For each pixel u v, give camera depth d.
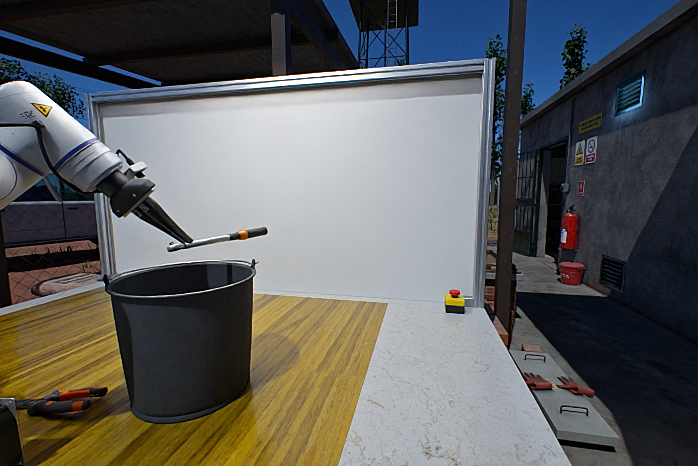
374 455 0.539
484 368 0.810
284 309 1.229
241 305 0.672
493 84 1.147
